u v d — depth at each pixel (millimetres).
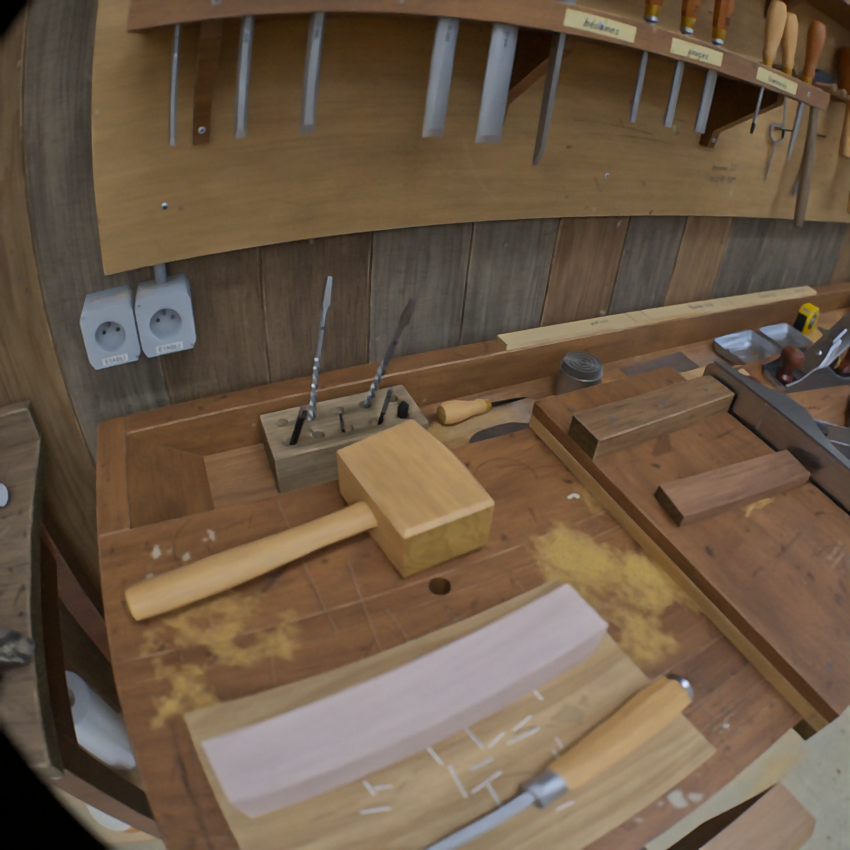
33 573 373
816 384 832
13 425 471
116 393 586
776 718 374
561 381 800
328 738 267
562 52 463
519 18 406
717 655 430
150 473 516
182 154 461
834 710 344
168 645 349
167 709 303
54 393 527
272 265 631
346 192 593
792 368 810
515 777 302
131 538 422
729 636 443
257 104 478
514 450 622
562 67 636
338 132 546
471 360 762
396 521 436
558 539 523
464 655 335
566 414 628
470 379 780
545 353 831
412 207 649
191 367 636
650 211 861
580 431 578
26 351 478
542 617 368
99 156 405
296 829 239
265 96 478
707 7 677
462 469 496
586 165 746
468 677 321
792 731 1128
